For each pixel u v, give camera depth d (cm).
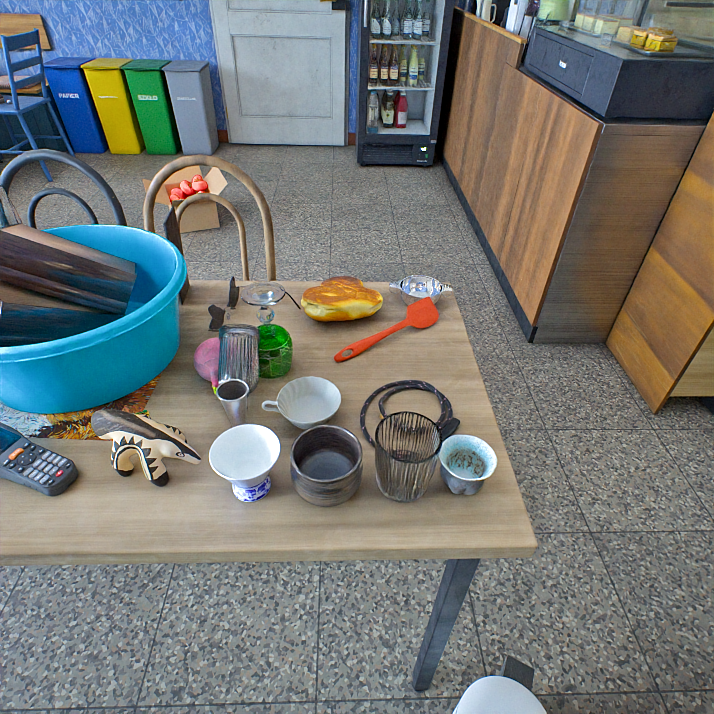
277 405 68.6
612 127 152.8
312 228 290.9
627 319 194.9
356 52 374.6
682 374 165.4
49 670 110.4
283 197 326.1
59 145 376.2
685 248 162.3
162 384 77.1
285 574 129.0
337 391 71.4
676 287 166.6
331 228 291.7
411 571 130.7
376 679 111.0
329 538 57.7
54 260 70.8
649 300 181.1
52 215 294.1
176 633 117.2
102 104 359.5
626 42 166.5
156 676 110.2
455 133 339.3
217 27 356.9
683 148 157.8
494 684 87.1
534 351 205.8
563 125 175.7
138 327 68.8
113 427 60.0
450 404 74.6
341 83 383.5
